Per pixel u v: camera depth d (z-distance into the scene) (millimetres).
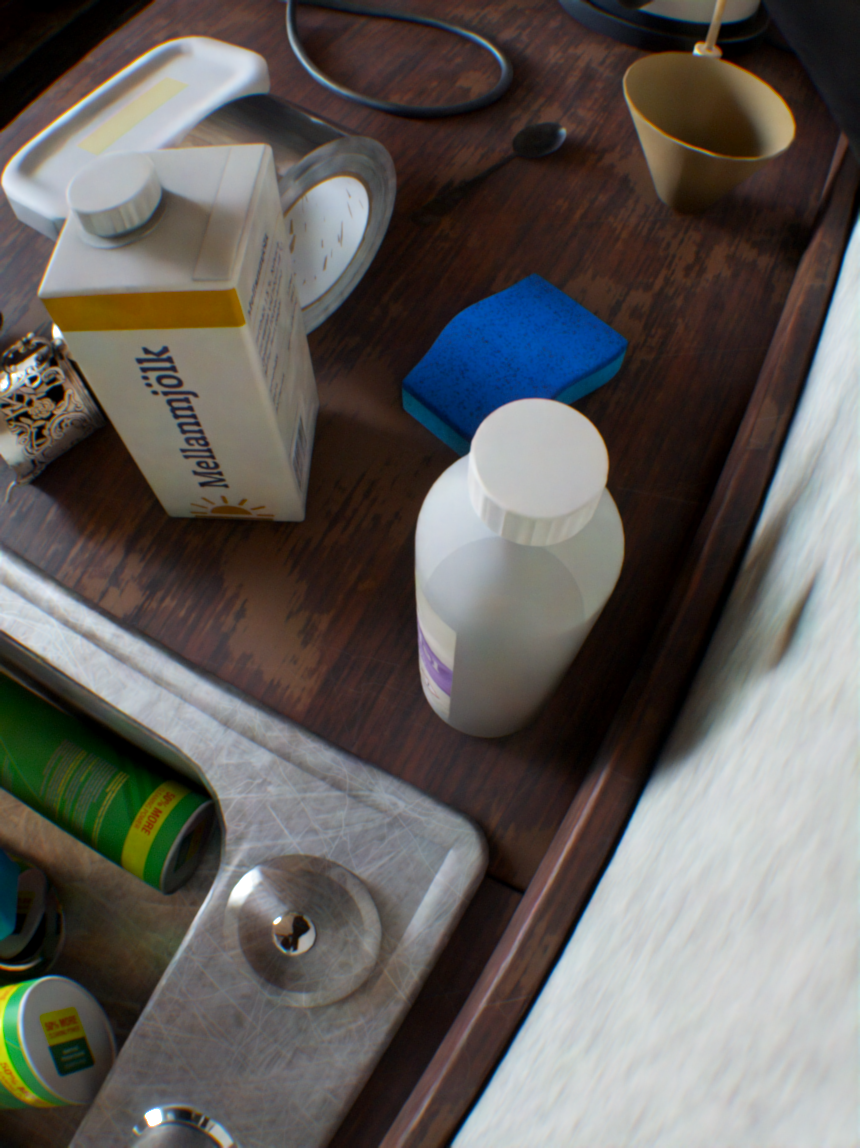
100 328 271
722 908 157
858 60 50
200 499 396
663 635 347
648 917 210
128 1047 326
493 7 581
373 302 466
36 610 398
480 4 583
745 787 188
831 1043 86
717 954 145
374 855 361
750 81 442
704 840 199
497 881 361
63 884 511
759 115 448
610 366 431
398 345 456
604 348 425
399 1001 337
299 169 353
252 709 382
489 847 366
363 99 522
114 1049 364
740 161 410
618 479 429
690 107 470
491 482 203
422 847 363
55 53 1917
